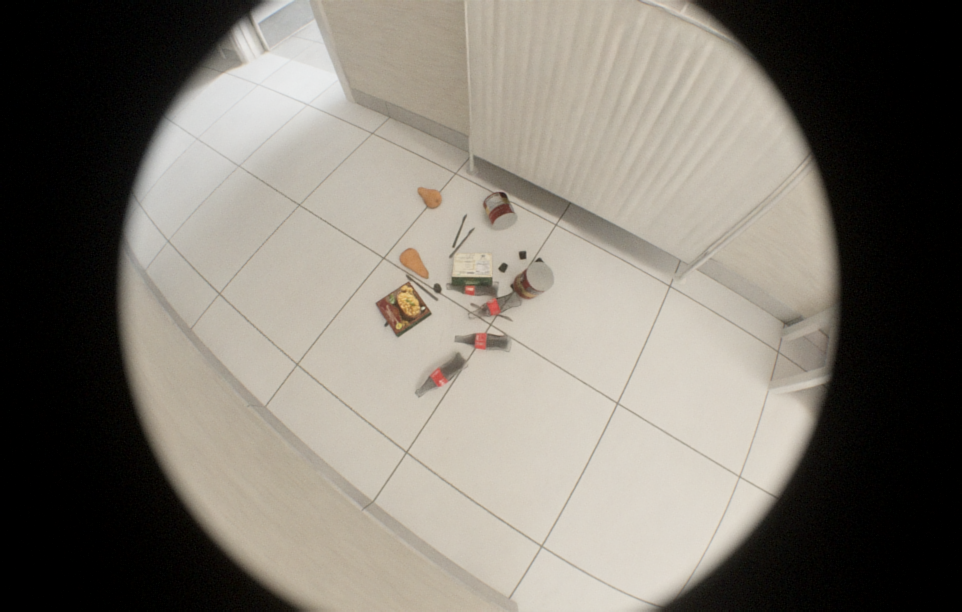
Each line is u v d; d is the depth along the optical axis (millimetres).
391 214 1176
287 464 723
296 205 1204
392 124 1356
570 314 1019
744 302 1022
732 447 852
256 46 1599
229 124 1417
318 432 897
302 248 1130
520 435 889
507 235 1133
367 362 973
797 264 798
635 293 1042
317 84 1495
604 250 1104
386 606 468
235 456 596
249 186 1252
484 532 797
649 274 1067
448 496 833
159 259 1134
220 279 1091
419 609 511
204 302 1058
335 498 729
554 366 959
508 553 776
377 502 827
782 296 921
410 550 716
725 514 781
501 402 924
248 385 948
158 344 743
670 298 1033
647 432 881
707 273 1050
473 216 1166
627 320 1008
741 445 852
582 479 841
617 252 1100
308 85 1496
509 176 1232
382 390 942
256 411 845
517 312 1025
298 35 1716
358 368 967
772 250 826
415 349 986
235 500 474
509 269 1083
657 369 948
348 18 1005
